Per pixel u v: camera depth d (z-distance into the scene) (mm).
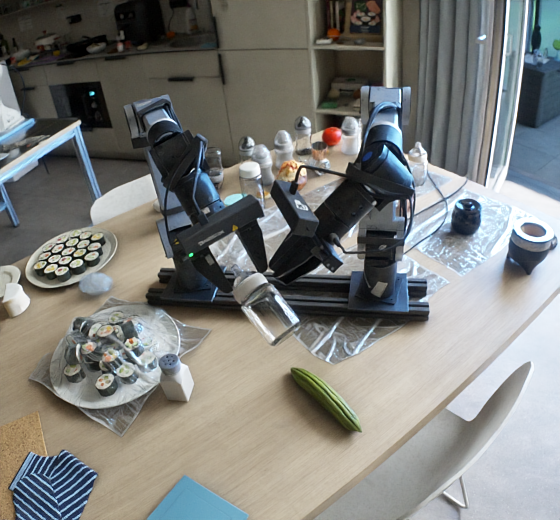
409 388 855
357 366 910
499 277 1073
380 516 940
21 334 1060
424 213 1318
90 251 1267
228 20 2616
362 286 1032
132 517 690
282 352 957
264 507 696
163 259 1253
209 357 962
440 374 872
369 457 751
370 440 777
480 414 990
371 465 747
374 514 950
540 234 1054
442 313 1000
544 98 3454
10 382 937
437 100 2747
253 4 2503
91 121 3498
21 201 3346
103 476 753
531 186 2832
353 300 1005
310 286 1090
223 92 2940
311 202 1418
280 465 755
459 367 880
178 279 1079
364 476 754
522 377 821
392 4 2405
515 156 3184
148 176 1557
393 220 916
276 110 2887
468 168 2871
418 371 884
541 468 1397
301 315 1037
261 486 726
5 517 675
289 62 2657
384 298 993
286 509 691
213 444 797
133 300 1128
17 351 1014
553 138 3406
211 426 828
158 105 803
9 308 1098
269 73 2746
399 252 913
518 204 1317
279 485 725
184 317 1065
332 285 1070
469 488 1389
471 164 2811
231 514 679
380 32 2540
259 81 2802
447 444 1056
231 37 2680
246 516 675
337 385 878
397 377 878
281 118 2909
